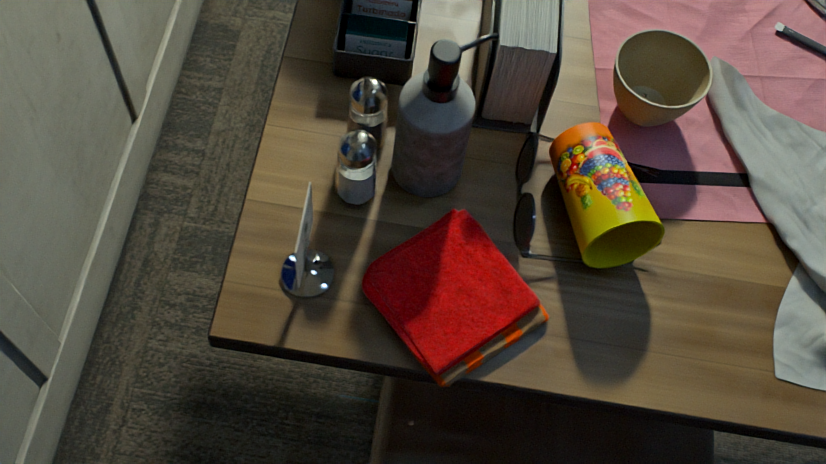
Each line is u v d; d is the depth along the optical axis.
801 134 0.951
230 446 1.513
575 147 0.855
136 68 1.585
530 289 0.835
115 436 1.508
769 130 0.949
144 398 1.540
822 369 0.832
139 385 1.549
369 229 0.872
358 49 0.934
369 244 0.864
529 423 1.082
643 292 0.860
